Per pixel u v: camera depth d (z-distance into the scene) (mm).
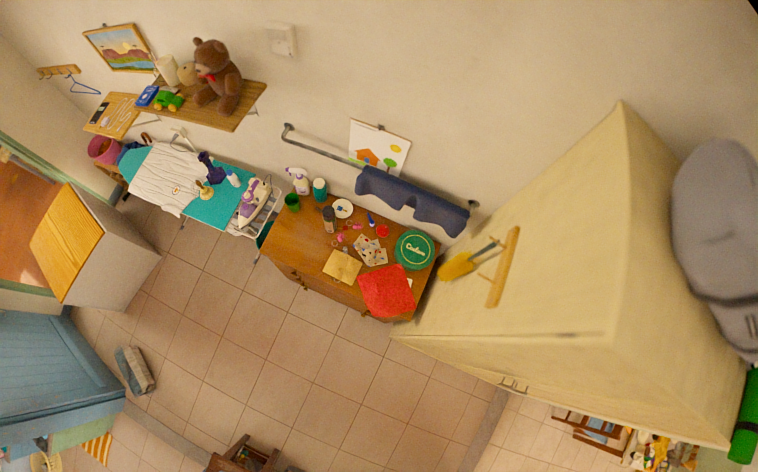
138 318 2311
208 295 2332
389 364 2269
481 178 871
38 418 1203
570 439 2170
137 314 2315
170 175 1542
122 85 1055
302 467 2178
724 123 157
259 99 945
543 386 972
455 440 2195
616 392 526
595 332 335
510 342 575
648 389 352
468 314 885
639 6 140
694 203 208
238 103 827
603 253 365
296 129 1067
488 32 396
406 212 1365
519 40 375
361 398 2241
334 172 1295
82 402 1669
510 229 762
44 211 2454
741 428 216
